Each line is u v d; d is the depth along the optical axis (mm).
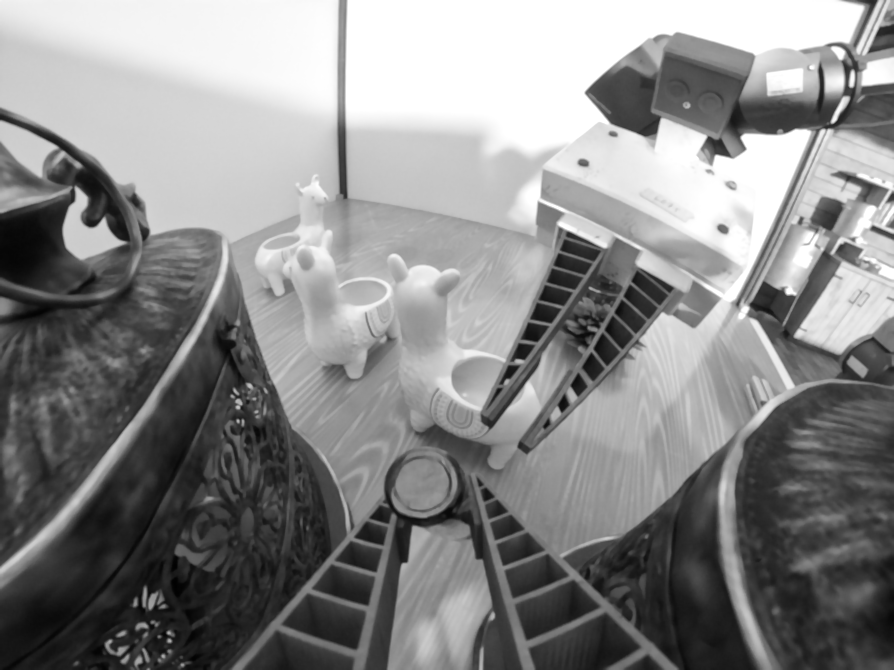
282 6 502
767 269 1875
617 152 153
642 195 131
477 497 88
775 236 516
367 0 606
